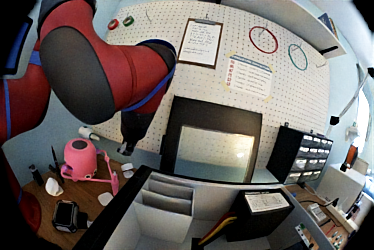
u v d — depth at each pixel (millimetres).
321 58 356
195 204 255
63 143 313
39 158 154
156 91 167
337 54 249
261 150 458
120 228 99
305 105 414
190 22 378
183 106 430
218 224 202
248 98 426
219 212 259
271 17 345
